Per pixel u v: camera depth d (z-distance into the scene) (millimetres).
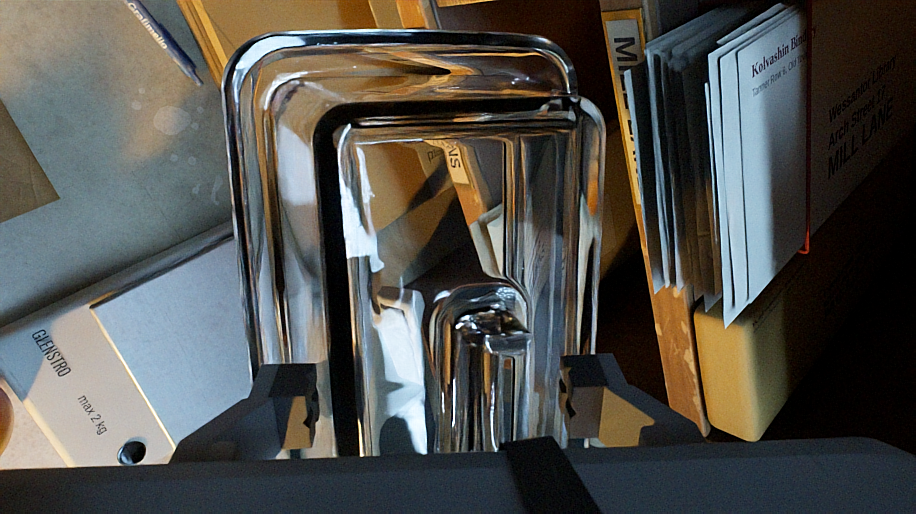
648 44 249
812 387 388
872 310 428
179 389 472
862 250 398
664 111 247
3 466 443
